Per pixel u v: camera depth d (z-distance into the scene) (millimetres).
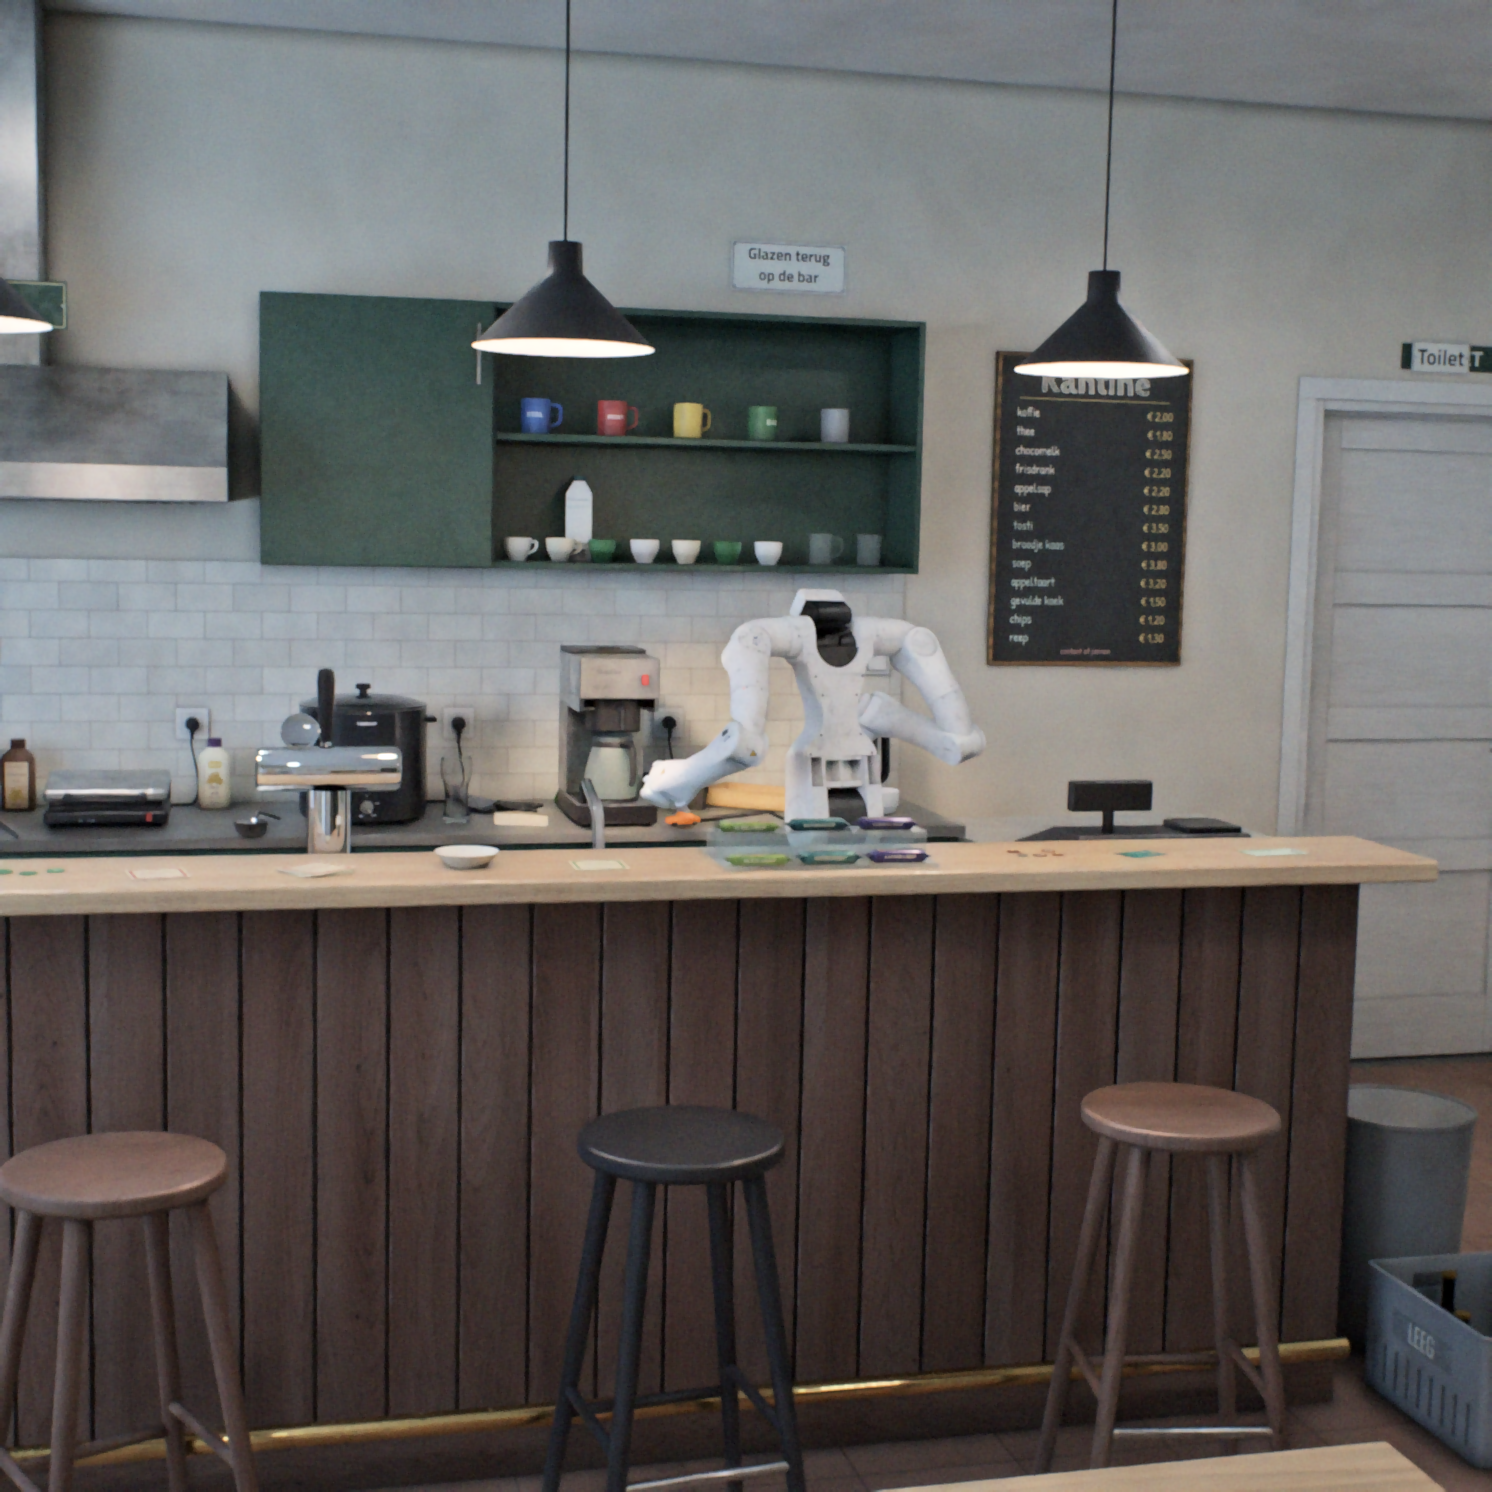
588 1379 3613
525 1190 3548
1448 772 6578
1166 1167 3841
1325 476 6348
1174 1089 3505
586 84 5605
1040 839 4194
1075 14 5074
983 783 6101
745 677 4744
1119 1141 3288
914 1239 3734
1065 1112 3779
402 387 5298
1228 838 3911
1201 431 6148
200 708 5517
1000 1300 3788
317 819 3533
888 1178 3709
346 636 5600
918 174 5855
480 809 5477
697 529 5805
